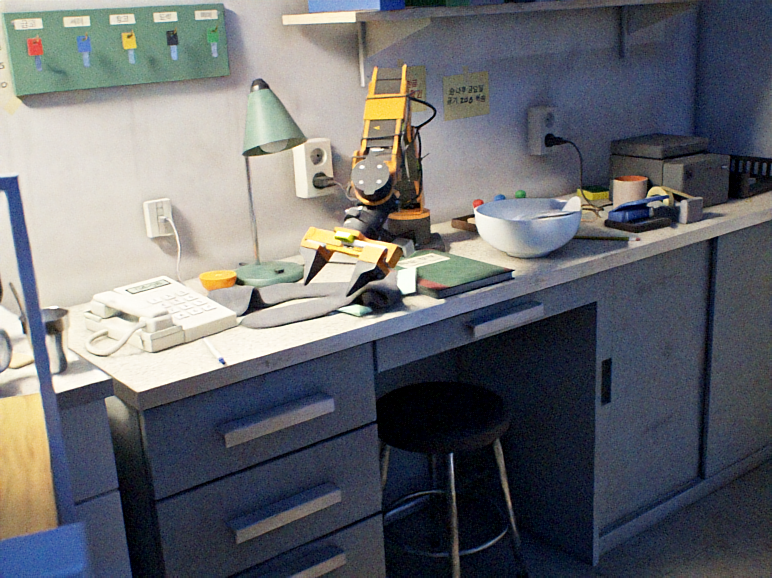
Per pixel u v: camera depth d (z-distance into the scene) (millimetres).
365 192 1497
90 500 1352
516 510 2373
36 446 991
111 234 1822
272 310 1681
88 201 1781
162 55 1796
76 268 1793
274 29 1946
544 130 2428
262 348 1516
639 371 2200
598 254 1965
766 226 2370
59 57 1681
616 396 2165
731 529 2326
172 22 1795
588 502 2165
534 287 1837
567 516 2231
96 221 1798
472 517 2443
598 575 2170
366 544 1718
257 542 1566
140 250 1865
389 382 2302
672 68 2761
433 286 1739
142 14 1757
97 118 1759
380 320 1622
